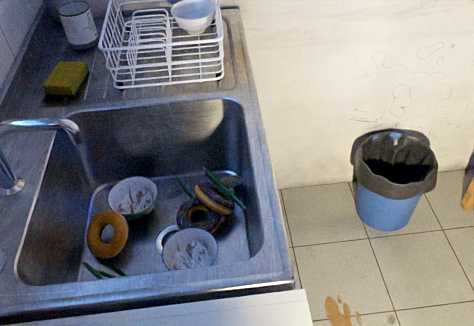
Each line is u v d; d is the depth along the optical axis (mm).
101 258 975
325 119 1673
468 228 1749
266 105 1594
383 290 1574
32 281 753
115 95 1030
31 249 766
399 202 1602
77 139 754
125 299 660
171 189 1111
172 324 630
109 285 677
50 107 995
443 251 1679
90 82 1070
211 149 1099
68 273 903
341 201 1865
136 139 1053
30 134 932
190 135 1063
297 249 1705
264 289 681
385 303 1539
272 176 824
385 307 1529
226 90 1030
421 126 1756
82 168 1055
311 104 1615
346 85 1573
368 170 1566
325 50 1463
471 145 1867
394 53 1502
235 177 1074
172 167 1124
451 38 1486
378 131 1748
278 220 752
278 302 649
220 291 670
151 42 1193
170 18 1234
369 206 1688
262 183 815
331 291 1577
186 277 683
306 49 1452
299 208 1845
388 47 1482
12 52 1025
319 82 1550
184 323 631
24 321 666
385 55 1503
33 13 1170
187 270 692
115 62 1059
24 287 680
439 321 1488
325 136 1735
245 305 647
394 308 1525
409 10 1396
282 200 1878
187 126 1045
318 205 1853
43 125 726
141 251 984
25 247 747
